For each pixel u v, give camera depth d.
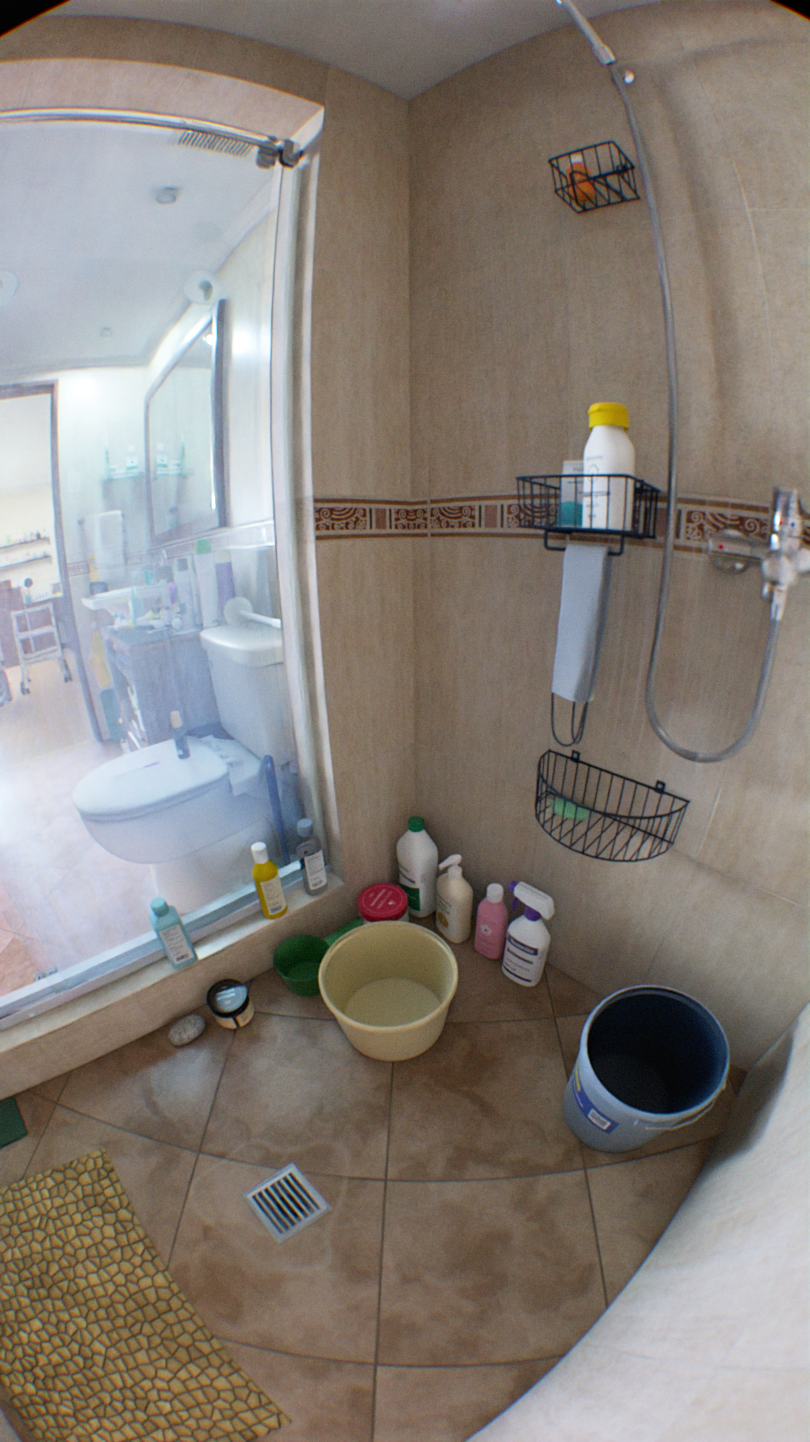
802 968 0.524
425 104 0.361
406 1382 0.205
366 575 0.833
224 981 0.832
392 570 0.872
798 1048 0.448
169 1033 0.736
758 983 0.588
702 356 0.396
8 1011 0.589
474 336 0.610
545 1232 0.432
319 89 0.271
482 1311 0.316
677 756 0.625
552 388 0.564
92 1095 0.586
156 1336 0.205
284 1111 0.642
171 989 0.771
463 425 0.700
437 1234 0.444
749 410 0.389
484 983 0.919
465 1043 0.785
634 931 0.763
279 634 1.134
